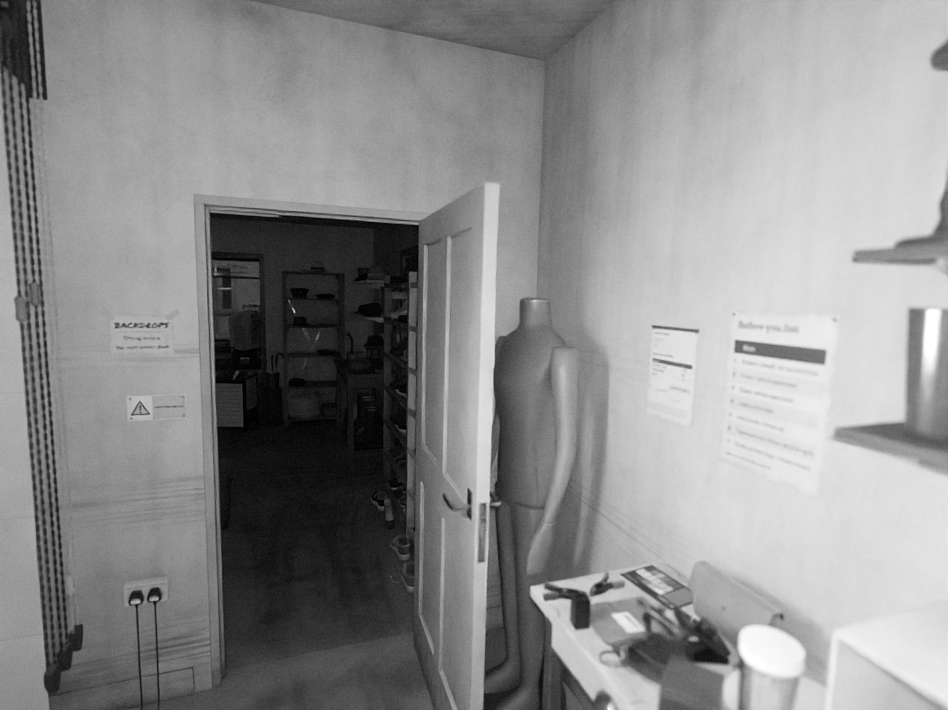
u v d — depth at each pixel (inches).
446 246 72.57
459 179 91.14
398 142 86.75
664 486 66.40
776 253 50.82
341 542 138.63
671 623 43.42
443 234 73.97
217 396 240.11
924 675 23.78
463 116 90.04
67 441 75.55
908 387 35.33
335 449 219.69
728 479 56.79
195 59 75.37
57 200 71.75
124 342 76.49
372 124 84.97
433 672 83.33
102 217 73.77
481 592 63.00
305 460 204.47
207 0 75.01
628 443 73.19
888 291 41.49
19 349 67.16
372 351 255.55
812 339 47.48
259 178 80.14
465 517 65.52
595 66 79.21
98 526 78.24
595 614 53.18
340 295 266.76
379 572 124.32
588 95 81.13
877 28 41.92
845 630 26.92
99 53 71.40
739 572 55.62
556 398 69.99
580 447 85.09
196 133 76.52
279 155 80.73
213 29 75.70
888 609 41.89
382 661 94.40
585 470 83.79
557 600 56.17
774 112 50.76
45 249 67.56
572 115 85.65
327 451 216.66
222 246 247.14
